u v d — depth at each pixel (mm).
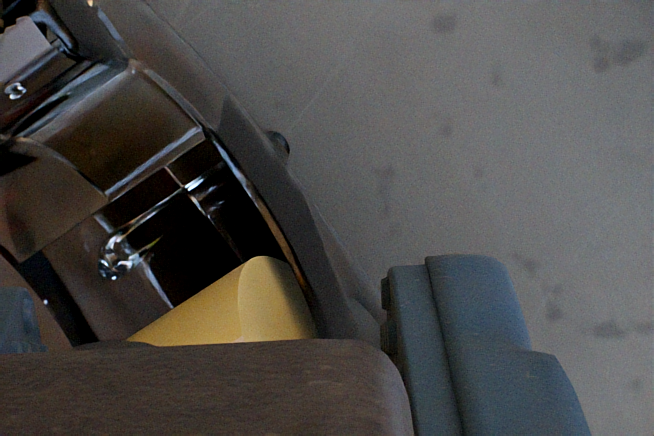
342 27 185
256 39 186
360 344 71
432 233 193
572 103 188
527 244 194
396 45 186
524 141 189
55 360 70
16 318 139
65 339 199
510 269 195
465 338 128
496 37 185
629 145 189
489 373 122
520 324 133
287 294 166
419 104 188
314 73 187
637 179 190
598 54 185
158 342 154
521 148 190
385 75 187
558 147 189
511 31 185
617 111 188
